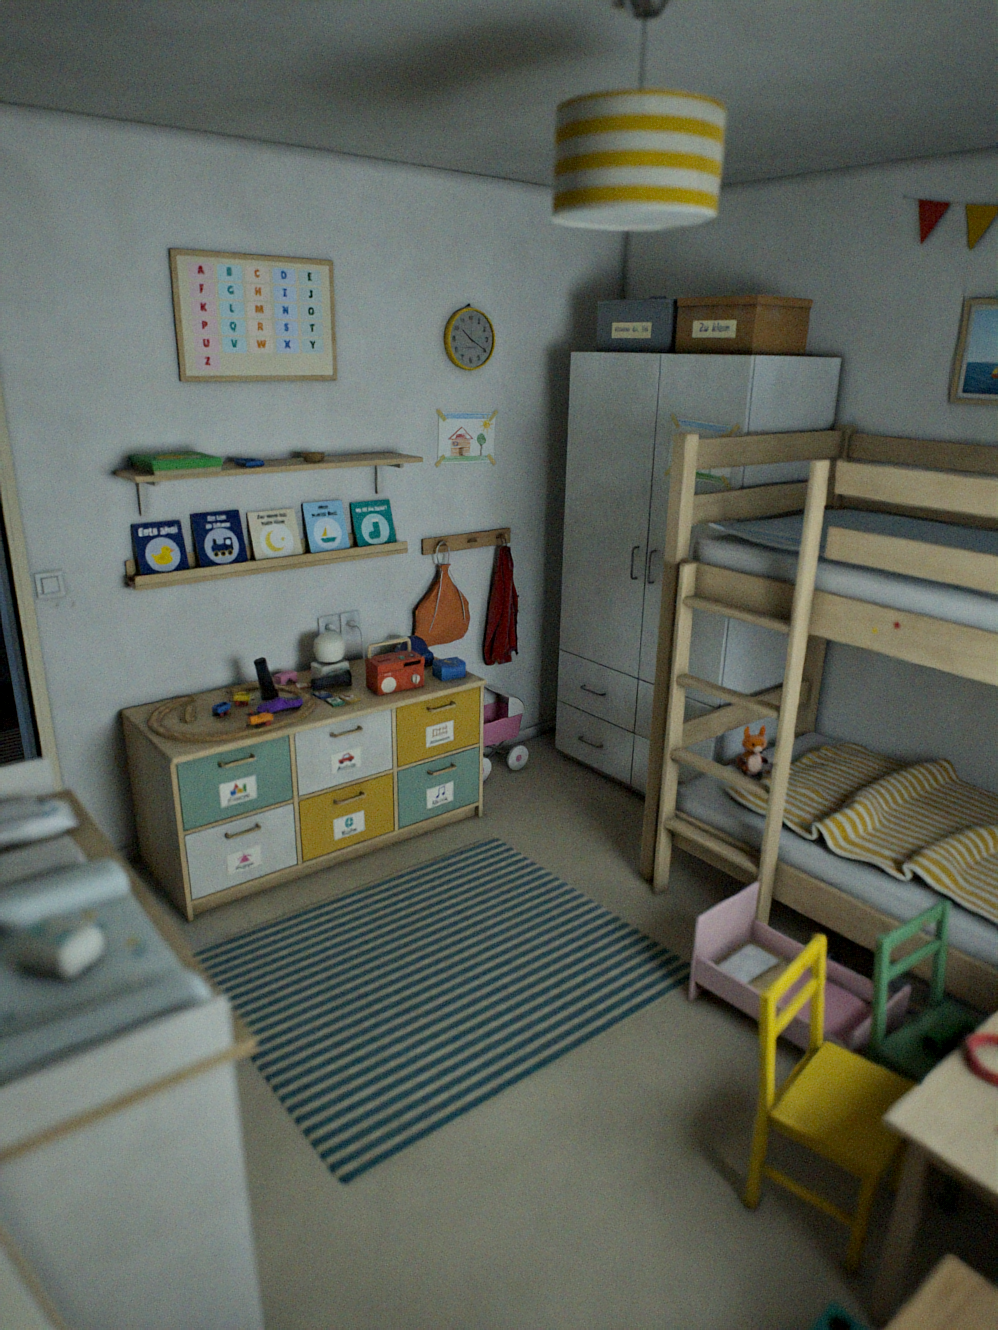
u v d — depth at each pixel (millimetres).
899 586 2444
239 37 2012
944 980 2524
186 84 2381
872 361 3348
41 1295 1116
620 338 3672
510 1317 1830
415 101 2526
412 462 3499
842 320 3408
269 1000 2717
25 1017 1271
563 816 3848
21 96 2498
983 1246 1989
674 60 2123
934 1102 1691
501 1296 1872
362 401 3539
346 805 3373
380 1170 2162
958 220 3015
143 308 2954
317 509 3522
